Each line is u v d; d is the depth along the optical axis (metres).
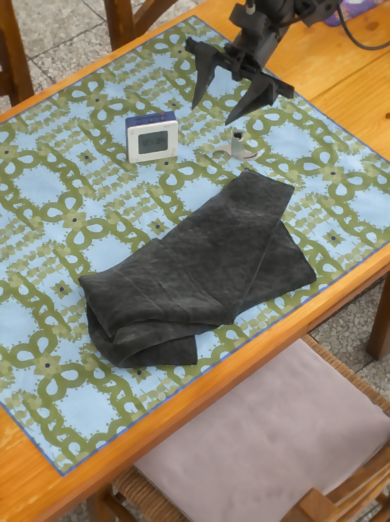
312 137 1.638
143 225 1.529
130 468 1.649
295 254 1.491
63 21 2.953
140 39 1.765
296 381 1.686
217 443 1.628
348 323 2.372
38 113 1.658
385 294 2.140
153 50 1.748
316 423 1.646
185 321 1.394
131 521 1.758
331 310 1.605
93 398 1.360
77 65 2.848
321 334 2.353
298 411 1.655
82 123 1.647
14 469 1.300
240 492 1.576
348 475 1.617
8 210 1.541
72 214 1.539
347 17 1.804
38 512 1.267
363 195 1.570
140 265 1.443
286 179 1.586
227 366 1.393
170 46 1.754
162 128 1.553
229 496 1.572
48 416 1.344
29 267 1.481
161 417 1.347
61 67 2.842
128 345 1.351
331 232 1.528
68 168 1.591
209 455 1.616
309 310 1.448
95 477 1.308
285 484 1.586
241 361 1.398
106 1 1.847
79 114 1.658
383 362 2.313
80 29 2.934
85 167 1.593
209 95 1.688
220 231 1.498
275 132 1.643
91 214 1.539
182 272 1.447
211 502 1.568
